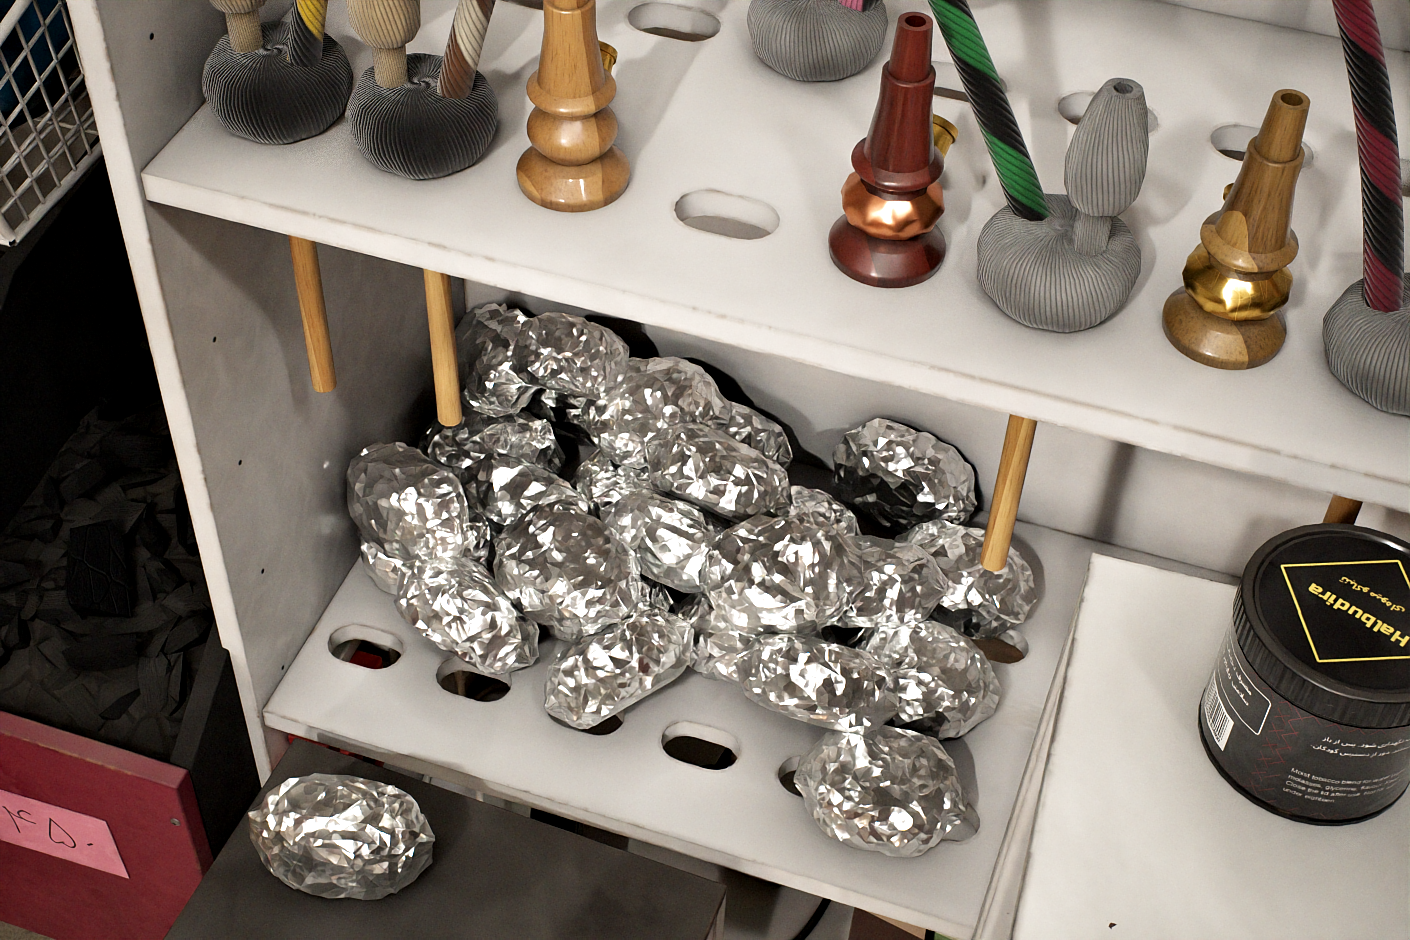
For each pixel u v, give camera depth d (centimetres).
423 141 89.4
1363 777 68.4
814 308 85.9
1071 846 69.8
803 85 98.2
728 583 118.7
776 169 93.1
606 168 90.3
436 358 103.3
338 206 90.0
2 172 88.2
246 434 109.8
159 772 116.2
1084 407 82.1
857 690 115.1
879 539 125.3
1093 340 84.9
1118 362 84.0
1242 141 97.6
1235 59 101.1
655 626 118.3
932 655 120.8
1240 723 69.8
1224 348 83.3
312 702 122.7
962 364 83.5
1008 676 126.0
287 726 122.5
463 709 122.7
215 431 105.9
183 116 93.9
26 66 93.5
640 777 119.4
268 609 119.2
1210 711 72.1
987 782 120.0
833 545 117.9
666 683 119.9
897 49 80.4
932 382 84.0
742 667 117.9
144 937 132.0
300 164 92.2
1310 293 87.7
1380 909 68.3
